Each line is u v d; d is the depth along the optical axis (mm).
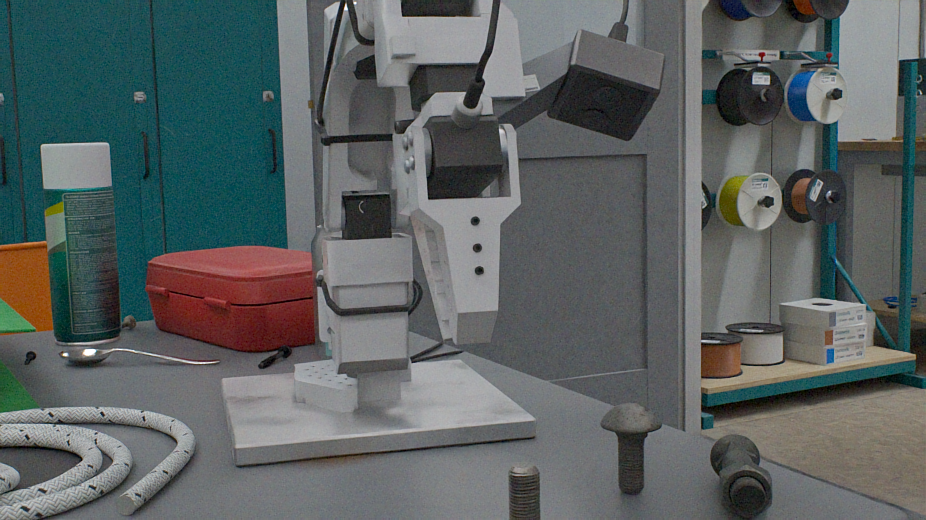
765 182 3748
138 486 567
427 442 655
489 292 442
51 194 994
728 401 3402
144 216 2499
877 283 4323
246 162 2595
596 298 3024
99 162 1002
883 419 3395
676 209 3081
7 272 1365
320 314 781
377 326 687
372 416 683
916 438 3185
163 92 2491
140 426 724
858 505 543
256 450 630
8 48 2333
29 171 2377
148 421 712
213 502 571
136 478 614
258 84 2590
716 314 3960
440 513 546
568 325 2998
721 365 3485
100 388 837
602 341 3047
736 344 3502
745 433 3280
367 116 667
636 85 480
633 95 484
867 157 4027
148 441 688
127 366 915
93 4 2403
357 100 661
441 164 437
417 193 438
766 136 3985
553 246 2954
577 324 3009
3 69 2333
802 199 3900
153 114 2486
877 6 4175
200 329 1008
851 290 4186
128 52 2447
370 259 679
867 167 4235
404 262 684
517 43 474
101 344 1016
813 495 559
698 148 3152
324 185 679
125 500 553
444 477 602
